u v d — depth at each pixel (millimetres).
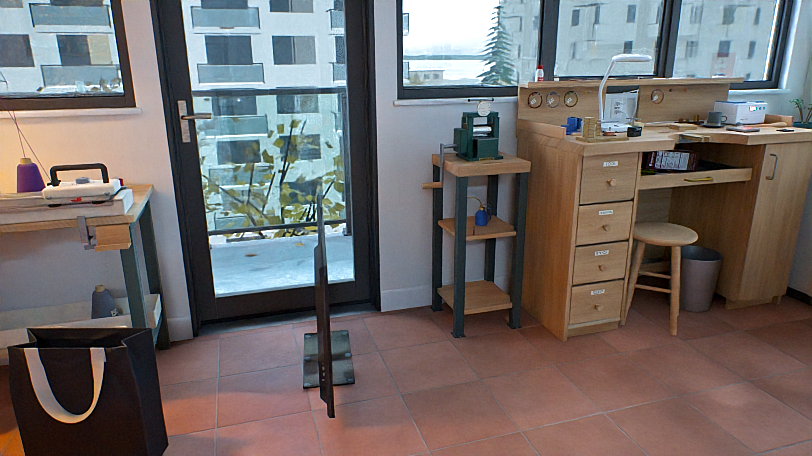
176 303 2482
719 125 2687
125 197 1858
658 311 2773
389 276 2762
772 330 2573
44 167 2181
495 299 2629
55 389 1631
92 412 1653
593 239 2379
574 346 2442
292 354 2392
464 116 2430
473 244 2856
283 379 2206
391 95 2515
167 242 2398
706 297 2739
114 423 1664
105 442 1686
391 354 2387
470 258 2873
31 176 1909
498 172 2359
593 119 2251
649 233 2522
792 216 2672
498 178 2794
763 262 2699
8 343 2056
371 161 2613
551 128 2413
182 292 2477
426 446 1821
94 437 1681
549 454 1779
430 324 2653
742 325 2622
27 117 2100
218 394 2111
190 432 1896
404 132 2581
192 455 1785
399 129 2570
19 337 2062
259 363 2323
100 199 1757
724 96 3026
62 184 1824
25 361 1605
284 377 2220
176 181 2341
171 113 2327
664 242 2414
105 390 1631
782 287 2788
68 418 1633
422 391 2120
